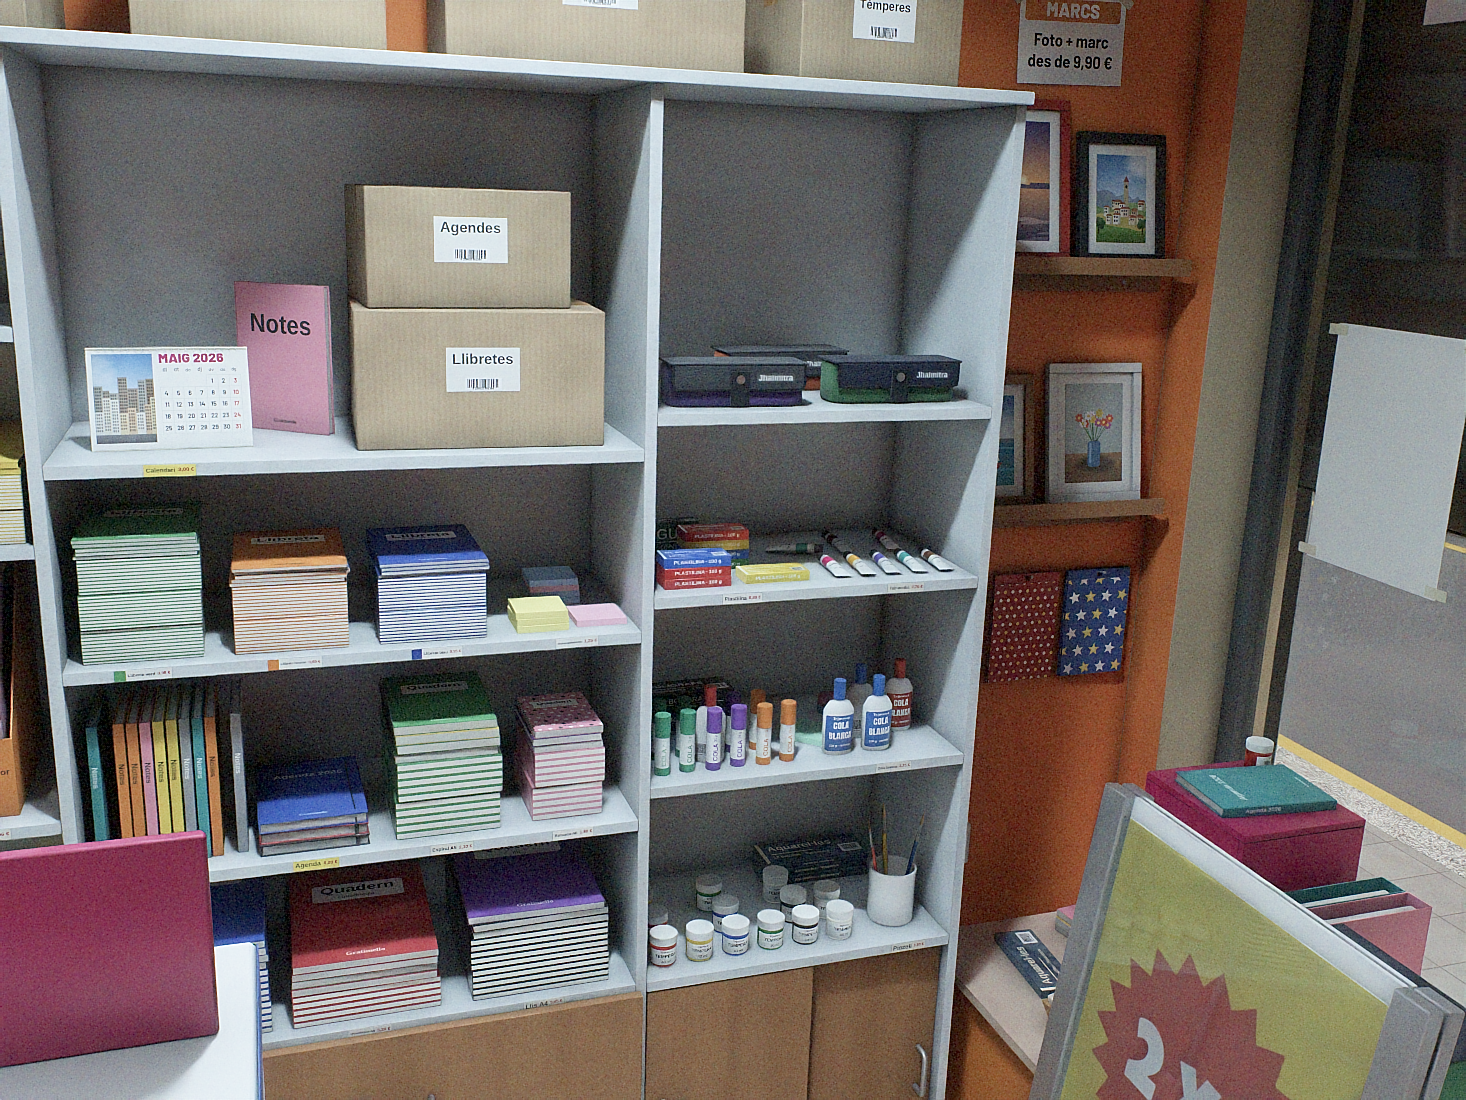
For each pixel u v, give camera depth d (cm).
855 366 208.8
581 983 217.5
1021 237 241.9
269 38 171.0
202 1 167.5
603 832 209.4
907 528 243.2
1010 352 252.3
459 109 208.6
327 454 184.9
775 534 242.3
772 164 226.5
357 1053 203.1
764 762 220.0
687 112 219.9
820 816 261.3
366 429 187.5
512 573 229.6
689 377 200.1
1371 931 211.3
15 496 172.1
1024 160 240.7
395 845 200.2
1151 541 270.2
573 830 207.6
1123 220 249.2
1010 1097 237.0
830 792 260.7
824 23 194.0
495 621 205.5
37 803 188.0
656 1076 223.9
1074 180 247.8
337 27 173.3
